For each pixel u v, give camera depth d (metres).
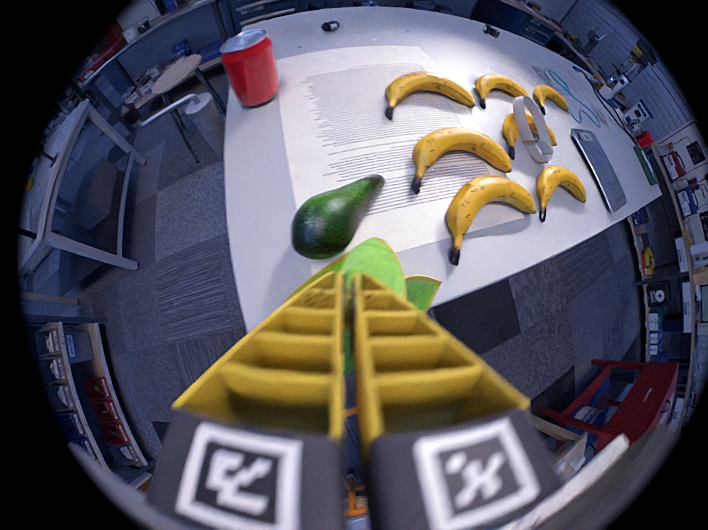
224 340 1.035
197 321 1.031
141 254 1.037
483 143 0.276
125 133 1.155
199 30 0.928
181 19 0.691
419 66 0.342
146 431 0.796
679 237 0.728
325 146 0.286
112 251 0.794
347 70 0.321
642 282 1.291
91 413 0.551
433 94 0.327
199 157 1.190
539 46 0.511
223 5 0.578
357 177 0.282
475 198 0.258
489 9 1.201
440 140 0.270
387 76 0.326
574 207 0.325
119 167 0.876
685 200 0.609
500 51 0.415
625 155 0.442
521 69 0.406
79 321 0.600
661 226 1.187
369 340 0.058
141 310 0.978
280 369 0.058
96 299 0.903
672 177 0.699
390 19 0.386
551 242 0.302
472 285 0.275
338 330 0.060
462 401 0.052
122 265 0.858
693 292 0.577
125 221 1.048
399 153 0.295
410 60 0.344
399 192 0.284
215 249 1.110
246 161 0.273
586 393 0.964
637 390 0.561
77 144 1.034
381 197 0.281
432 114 0.317
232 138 0.277
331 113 0.298
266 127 0.285
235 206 0.261
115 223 0.822
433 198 0.288
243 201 0.263
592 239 1.424
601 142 0.408
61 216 0.771
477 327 1.185
